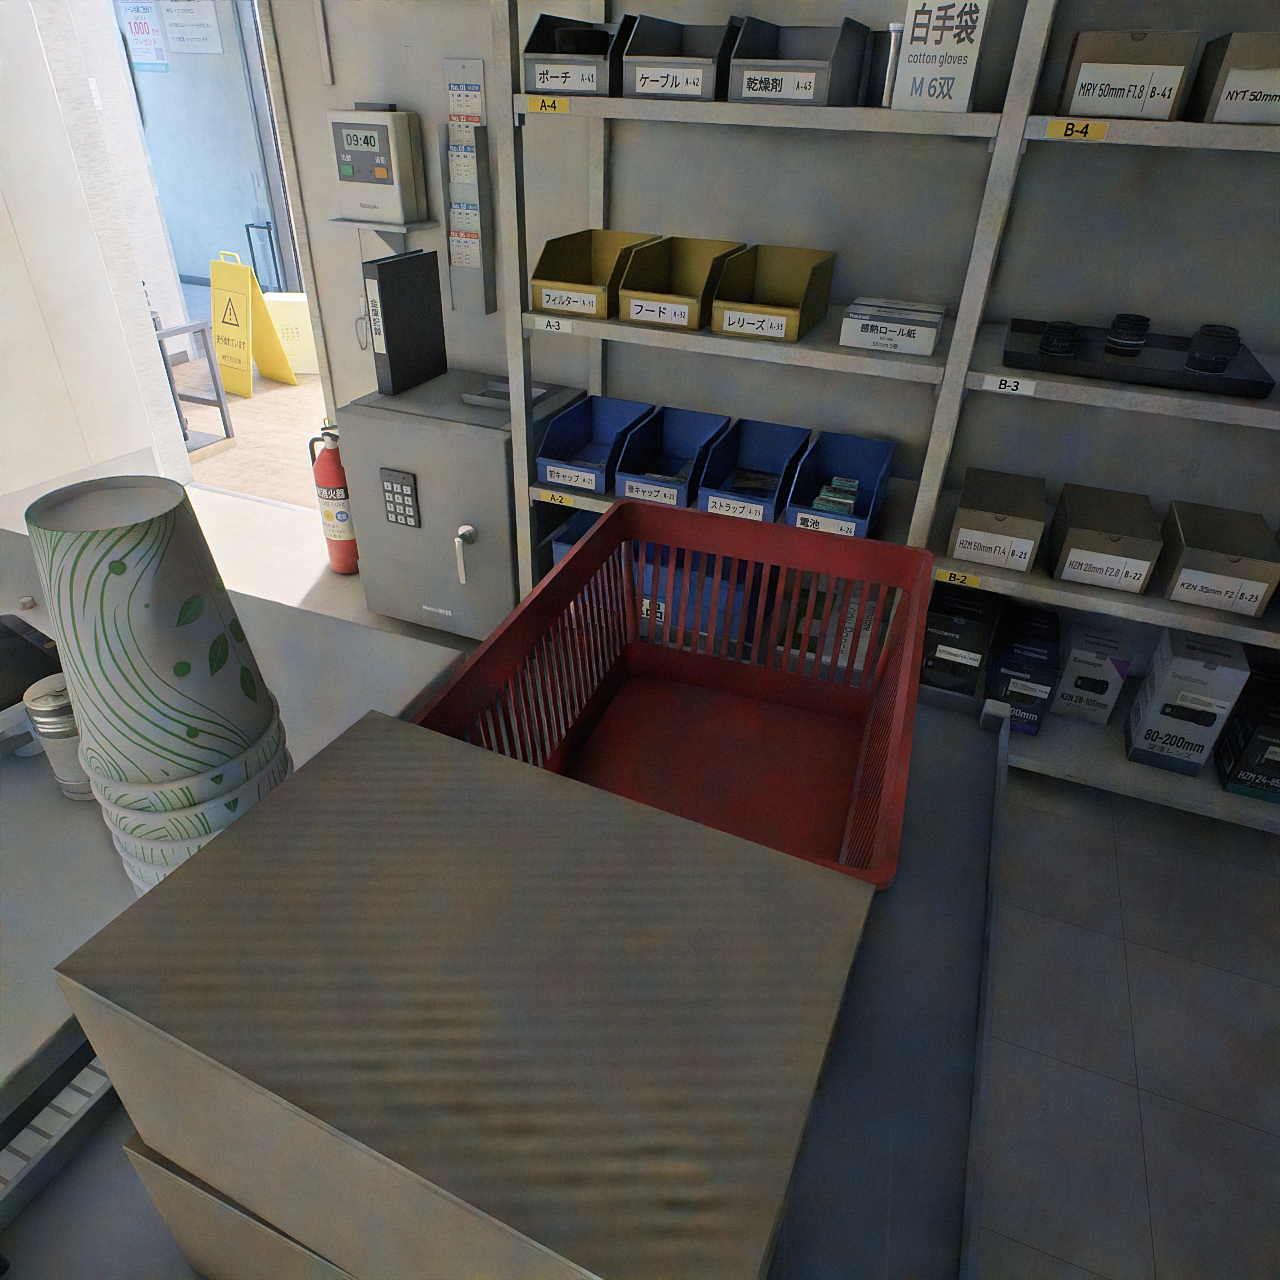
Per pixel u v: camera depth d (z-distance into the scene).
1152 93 1.261
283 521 2.950
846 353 1.565
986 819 0.669
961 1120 0.470
